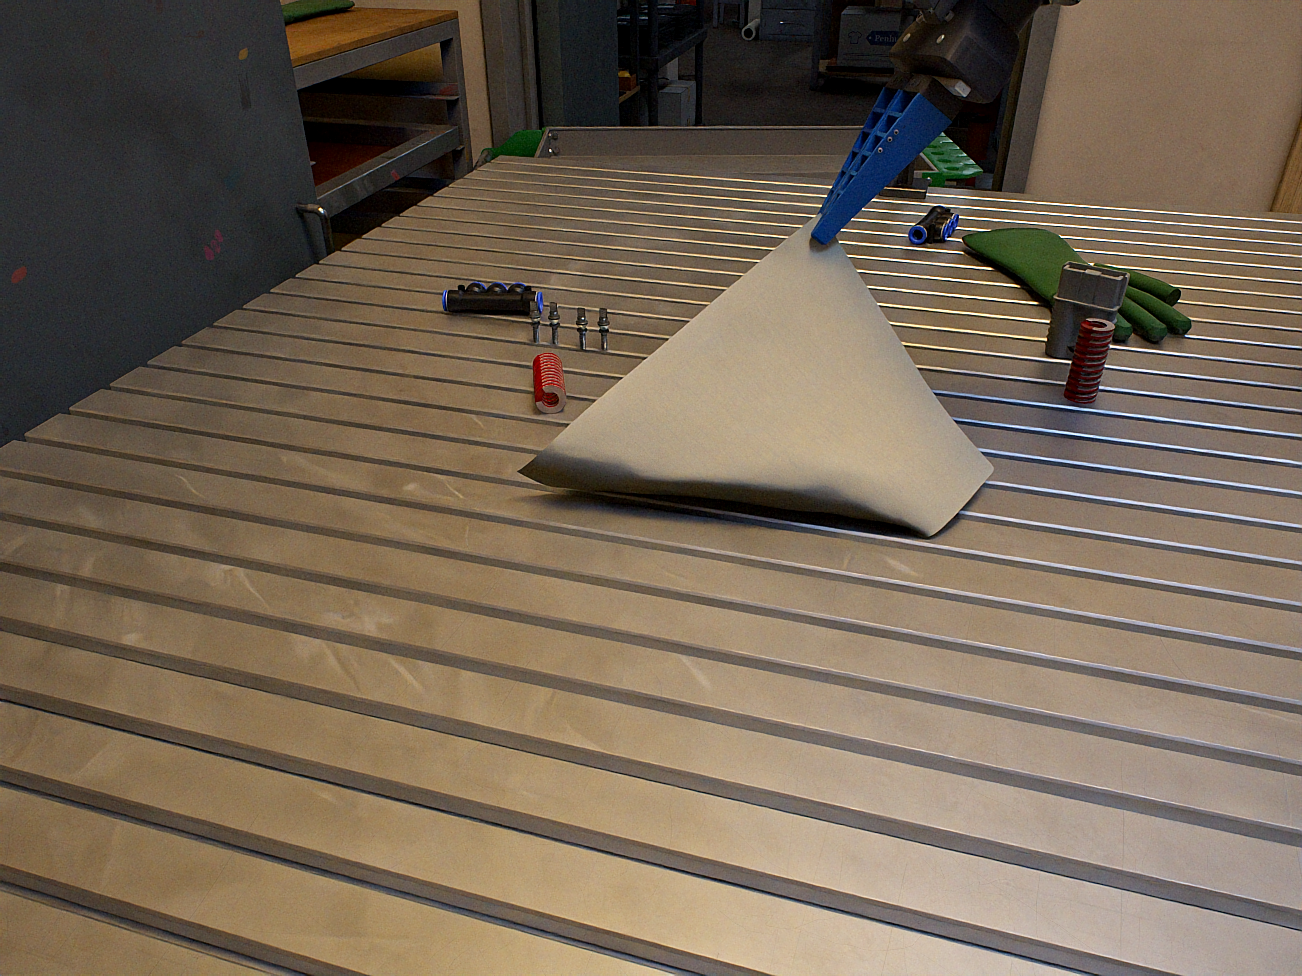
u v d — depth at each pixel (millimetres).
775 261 676
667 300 1001
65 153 936
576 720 508
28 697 529
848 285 684
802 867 433
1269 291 1011
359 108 2025
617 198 1299
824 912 415
